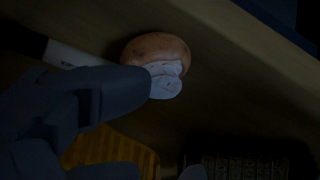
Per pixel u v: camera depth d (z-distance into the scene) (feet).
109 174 1.005
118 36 1.419
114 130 1.774
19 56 1.565
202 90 1.563
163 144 1.868
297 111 1.576
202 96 1.589
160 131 1.797
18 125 0.749
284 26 1.670
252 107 1.595
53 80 0.842
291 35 1.678
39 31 1.454
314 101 1.522
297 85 1.473
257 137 1.732
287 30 1.673
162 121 1.742
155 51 1.307
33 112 0.776
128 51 1.332
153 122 1.756
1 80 1.688
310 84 1.481
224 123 1.693
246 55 1.402
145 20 1.351
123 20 1.364
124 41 1.433
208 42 1.383
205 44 1.391
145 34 1.334
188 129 1.758
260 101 1.563
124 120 1.774
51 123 0.778
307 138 1.690
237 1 1.580
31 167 0.684
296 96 1.516
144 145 1.846
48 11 1.380
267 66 1.426
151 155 1.838
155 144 1.877
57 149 0.806
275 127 1.666
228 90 1.543
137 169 1.046
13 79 1.673
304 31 1.830
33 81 0.834
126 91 0.897
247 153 1.680
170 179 2.091
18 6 1.382
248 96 1.552
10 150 0.697
